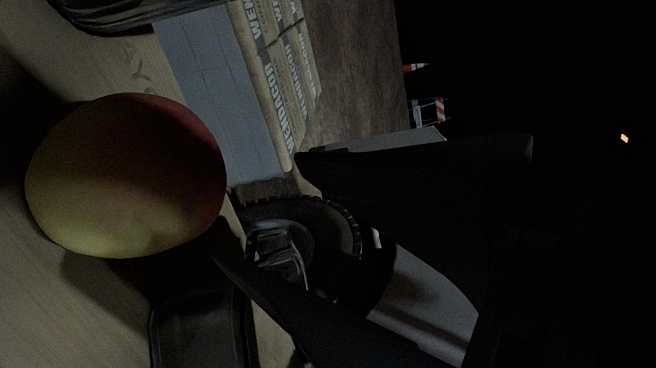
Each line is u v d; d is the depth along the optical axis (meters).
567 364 0.080
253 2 1.203
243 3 1.109
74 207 0.146
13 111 0.170
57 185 0.146
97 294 0.199
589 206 0.094
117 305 0.211
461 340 0.915
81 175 0.145
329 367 0.085
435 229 0.138
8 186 0.163
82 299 0.190
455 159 0.119
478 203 0.119
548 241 0.092
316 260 1.279
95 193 0.146
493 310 0.083
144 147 0.153
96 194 0.146
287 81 1.467
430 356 0.081
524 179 0.117
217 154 0.190
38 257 0.171
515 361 0.082
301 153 0.146
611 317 0.097
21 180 0.169
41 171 0.148
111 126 0.152
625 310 0.098
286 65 1.508
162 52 0.293
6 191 0.162
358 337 0.088
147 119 0.159
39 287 0.169
